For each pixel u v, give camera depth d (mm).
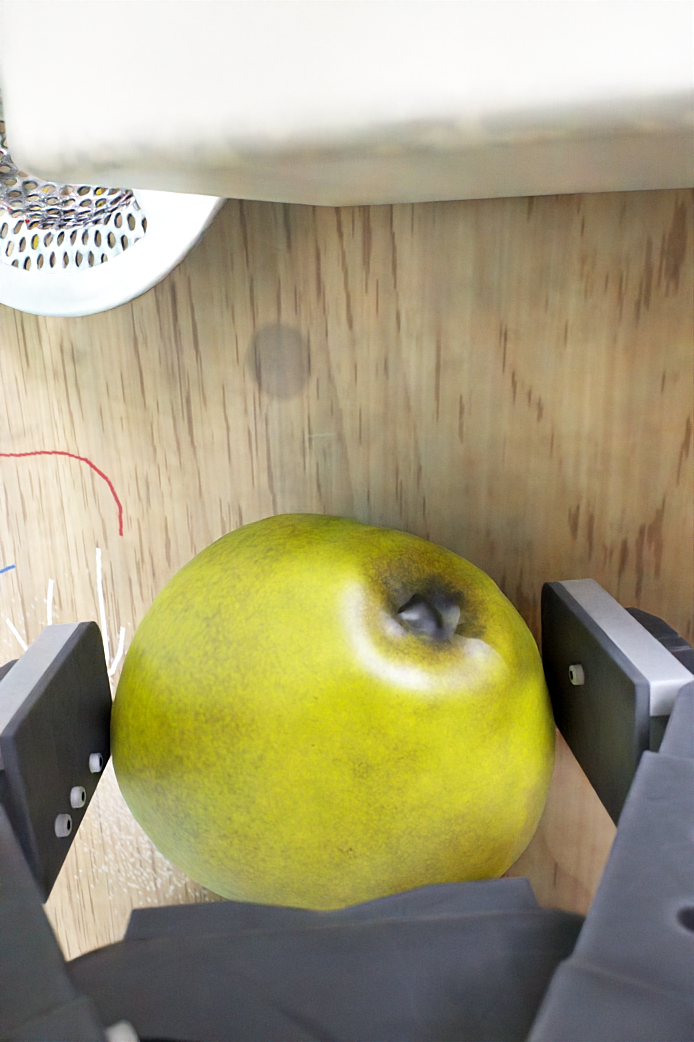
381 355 142
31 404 182
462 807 103
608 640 102
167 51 63
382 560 105
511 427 135
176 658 108
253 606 105
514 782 106
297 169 69
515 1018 51
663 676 92
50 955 51
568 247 124
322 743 100
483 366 134
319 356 147
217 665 104
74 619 196
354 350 144
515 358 132
